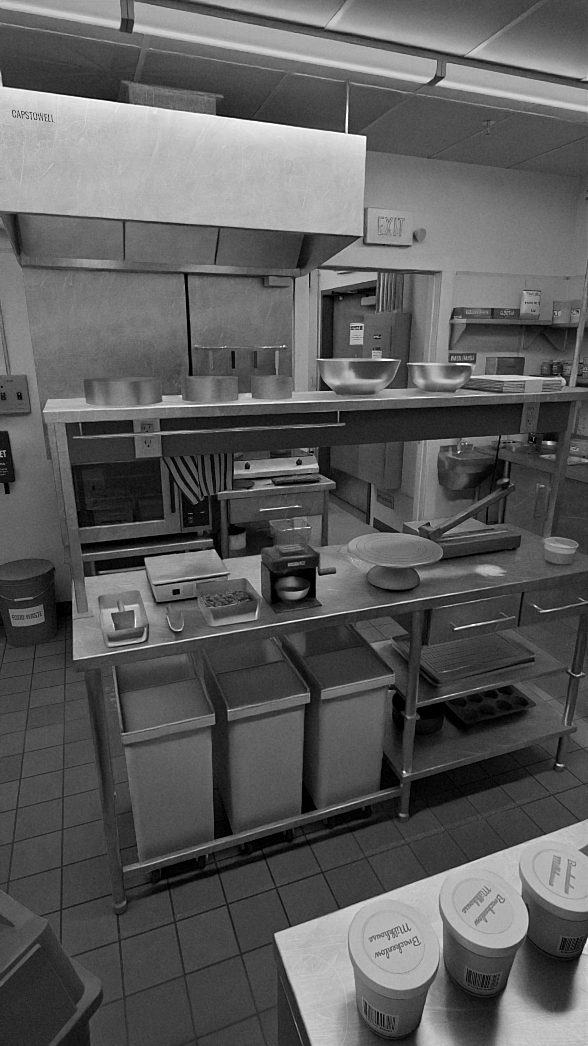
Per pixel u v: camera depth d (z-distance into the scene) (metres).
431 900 0.811
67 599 3.569
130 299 3.203
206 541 3.046
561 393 1.870
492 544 2.122
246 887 1.813
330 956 0.737
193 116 2.260
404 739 1.957
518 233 3.937
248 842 1.907
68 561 2.821
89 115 2.141
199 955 1.612
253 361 3.547
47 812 2.099
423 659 2.186
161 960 1.599
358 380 1.658
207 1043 1.410
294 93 2.636
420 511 4.352
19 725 2.572
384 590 1.818
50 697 2.774
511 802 2.149
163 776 1.694
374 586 1.848
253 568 1.991
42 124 2.099
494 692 2.404
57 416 1.358
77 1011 0.849
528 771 2.304
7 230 2.346
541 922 0.725
